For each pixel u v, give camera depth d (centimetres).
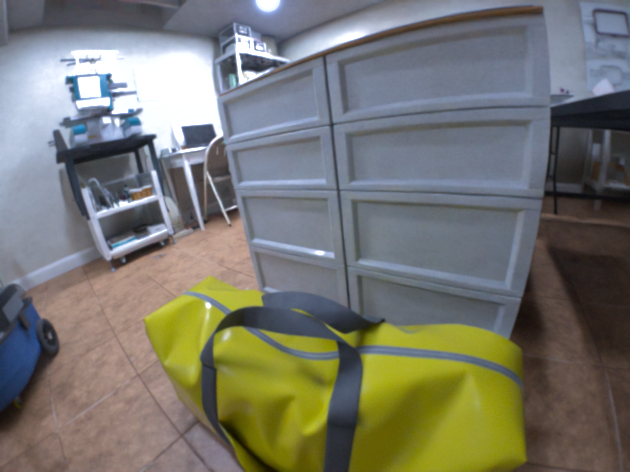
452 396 26.3
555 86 161.8
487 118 42.1
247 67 287.3
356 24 238.7
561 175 183.9
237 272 130.9
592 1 110.1
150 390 61.1
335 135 62.3
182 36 214.1
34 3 76.9
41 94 121.7
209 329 43.5
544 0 136.1
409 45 45.3
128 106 186.2
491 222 49.6
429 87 47.3
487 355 28.9
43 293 121.5
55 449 35.2
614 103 27.9
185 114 235.6
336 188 68.1
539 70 33.6
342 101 58.0
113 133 152.5
